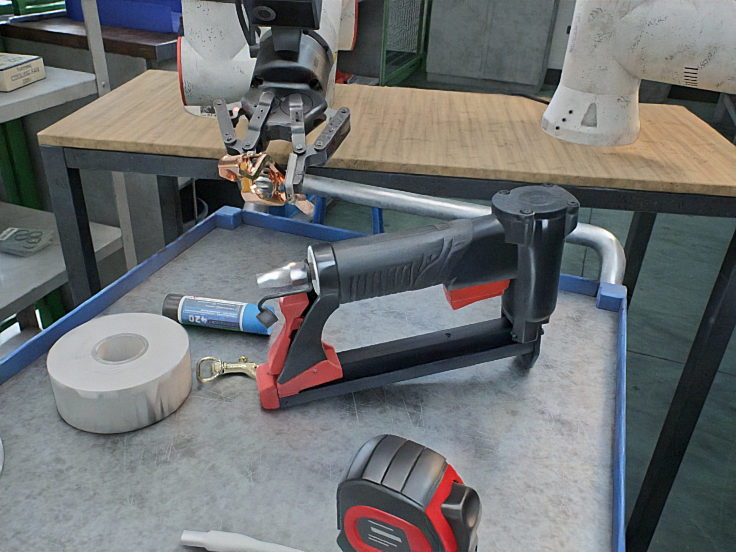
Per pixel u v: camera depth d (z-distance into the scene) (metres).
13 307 1.263
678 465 1.105
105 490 0.411
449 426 0.475
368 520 0.352
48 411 0.470
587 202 0.890
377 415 0.482
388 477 0.336
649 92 4.751
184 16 0.747
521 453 0.455
